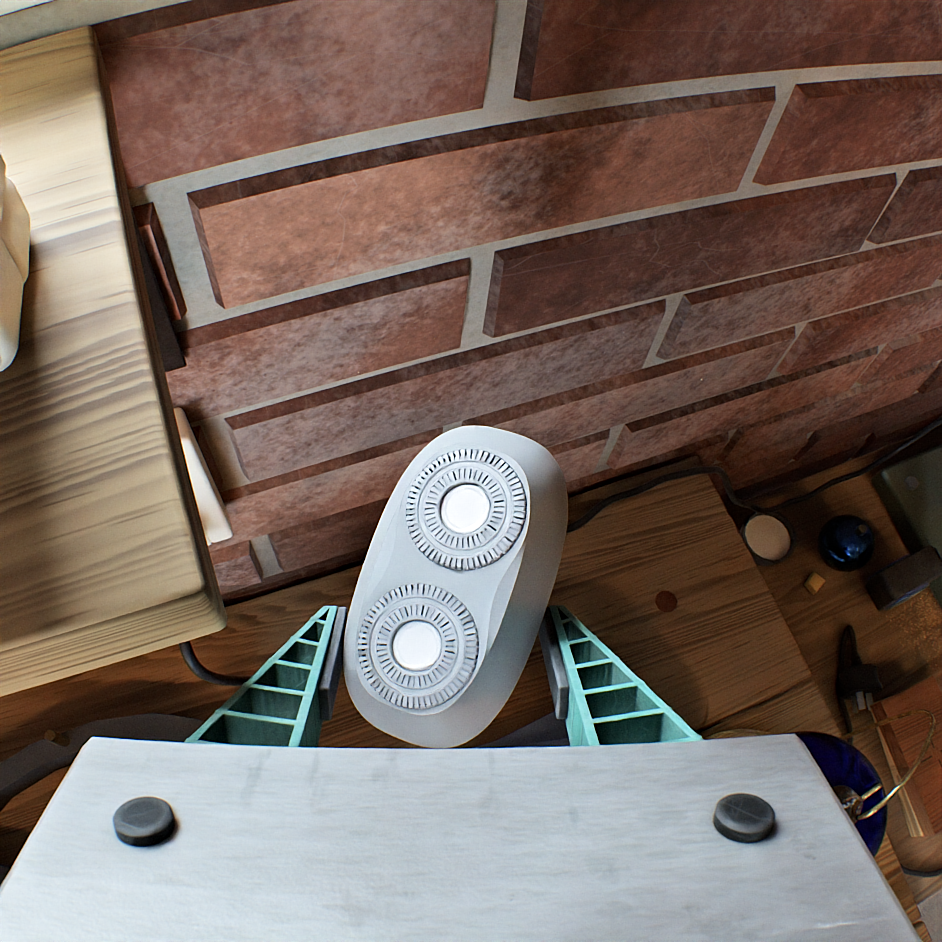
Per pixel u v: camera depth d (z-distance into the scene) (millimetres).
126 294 152
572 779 82
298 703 140
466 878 69
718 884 67
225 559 524
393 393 427
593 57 274
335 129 264
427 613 154
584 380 490
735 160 355
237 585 567
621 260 396
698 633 599
